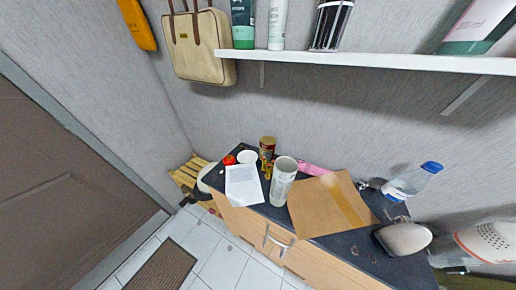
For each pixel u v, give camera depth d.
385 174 0.473
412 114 0.341
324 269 0.499
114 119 0.664
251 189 0.494
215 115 0.735
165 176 1.036
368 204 0.456
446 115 0.312
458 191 0.397
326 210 0.432
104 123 0.637
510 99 0.260
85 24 0.503
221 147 0.919
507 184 0.336
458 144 0.334
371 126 0.403
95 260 0.801
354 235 0.379
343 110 0.413
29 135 0.478
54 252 0.635
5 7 0.380
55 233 0.617
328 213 0.424
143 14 0.513
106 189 0.732
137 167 0.834
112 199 0.776
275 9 0.282
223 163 0.602
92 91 0.572
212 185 0.507
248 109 0.595
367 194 0.487
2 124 0.431
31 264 0.584
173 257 1.002
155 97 0.792
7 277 0.539
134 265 0.966
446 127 0.326
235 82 0.497
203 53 0.411
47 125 0.504
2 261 0.516
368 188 0.508
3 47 0.394
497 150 0.309
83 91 0.551
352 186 0.482
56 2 0.441
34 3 0.412
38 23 0.427
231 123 0.711
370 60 0.224
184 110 0.858
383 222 0.409
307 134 0.527
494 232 0.326
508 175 0.325
